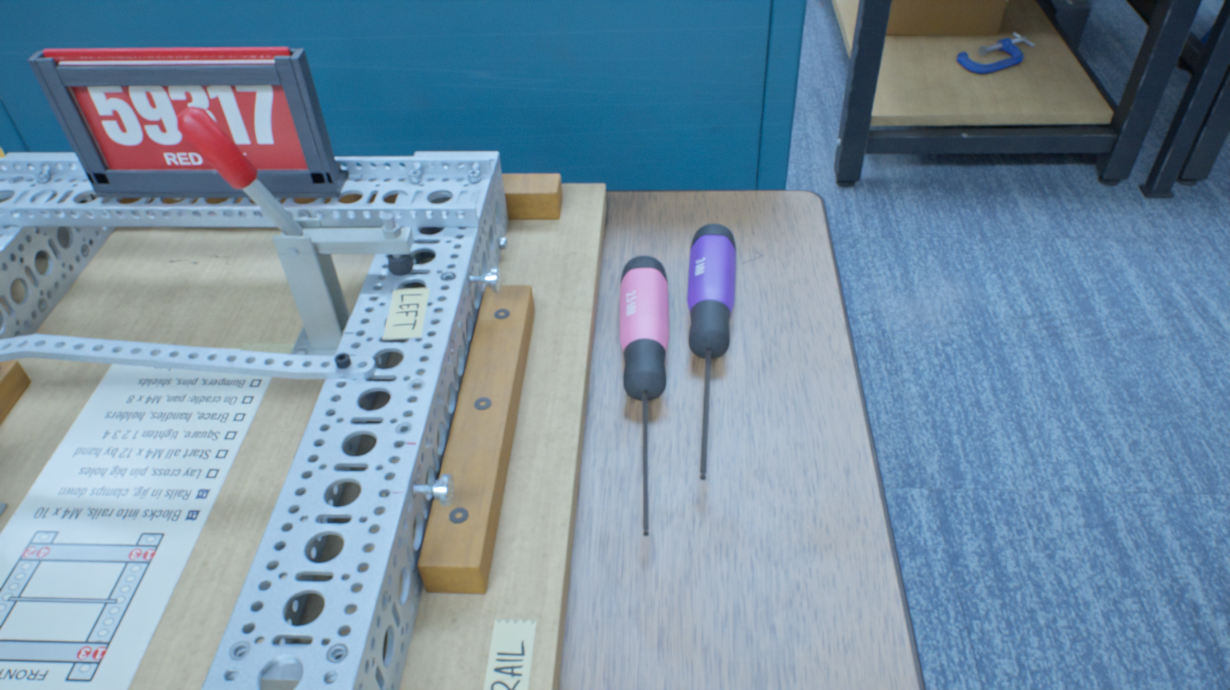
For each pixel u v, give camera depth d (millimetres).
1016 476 1338
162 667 344
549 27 590
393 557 325
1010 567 1228
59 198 492
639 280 495
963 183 1896
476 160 488
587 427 451
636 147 646
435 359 391
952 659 1136
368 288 429
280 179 476
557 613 354
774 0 571
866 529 401
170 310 498
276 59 430
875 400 1459
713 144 641
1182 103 1718
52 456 423
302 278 436
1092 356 1512
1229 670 1113
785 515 408
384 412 370
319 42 606
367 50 608
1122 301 1609
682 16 580
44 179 503
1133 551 1239
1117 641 1145
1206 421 1401
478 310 464
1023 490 1319
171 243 544
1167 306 1594
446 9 586
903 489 1329
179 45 613
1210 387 1452
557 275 507
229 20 599
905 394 1466
